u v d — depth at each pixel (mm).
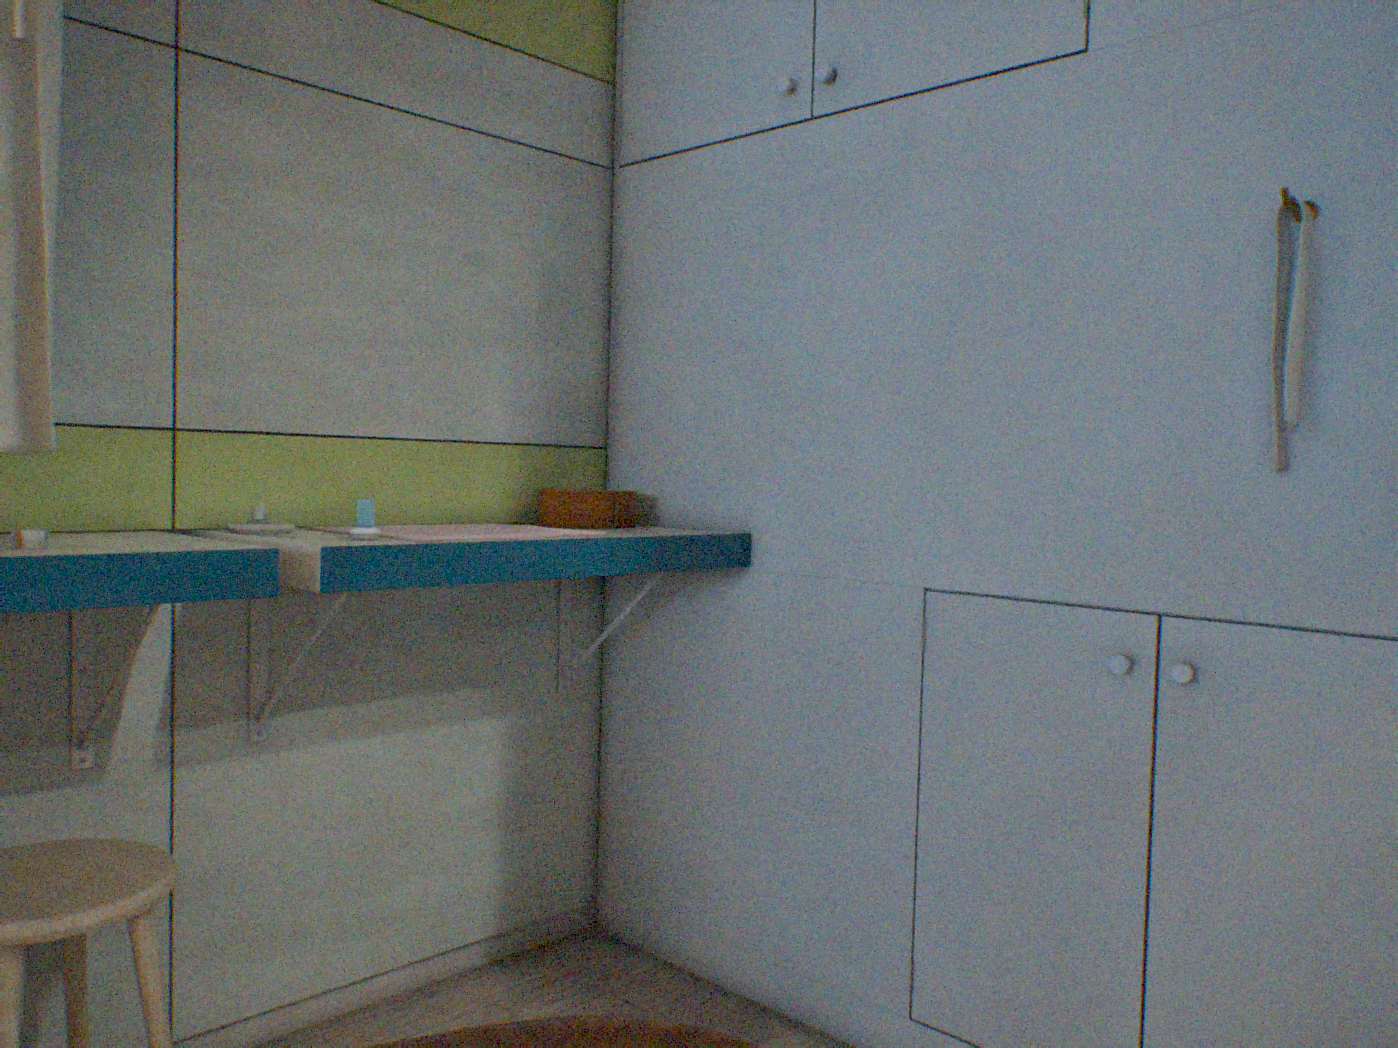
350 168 1895
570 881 2316
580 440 2279
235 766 1803
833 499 1929
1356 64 1373
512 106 2122
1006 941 1711
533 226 2170
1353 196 1377
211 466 1753
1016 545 1694
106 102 1621
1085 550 1619
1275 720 1444
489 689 2148
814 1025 1972
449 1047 309
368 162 1917
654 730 2242
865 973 1895
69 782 1629
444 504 2057
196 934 1771
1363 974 1378
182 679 1737
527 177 2155
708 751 2140
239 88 1756
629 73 2266
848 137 1898
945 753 1780
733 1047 349
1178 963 1533
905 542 1830
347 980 1963
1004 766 1710
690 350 2160
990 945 1730
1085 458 1617
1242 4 1463
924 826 1809
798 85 1968
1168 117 1530
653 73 2218
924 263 1798
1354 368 1379
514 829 2207
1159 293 1541
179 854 1746
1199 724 1510
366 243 1922
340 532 1760
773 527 2022
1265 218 1447
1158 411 1544
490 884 2172
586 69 2244
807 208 1960
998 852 1718
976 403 1737
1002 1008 1717
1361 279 1372
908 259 1819
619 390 2301
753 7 2037
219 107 1735
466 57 2045
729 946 2109
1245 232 1464
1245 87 1462
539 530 1902
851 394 1900
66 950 1498
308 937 1907
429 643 2049
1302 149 1416
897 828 1847
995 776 1720
